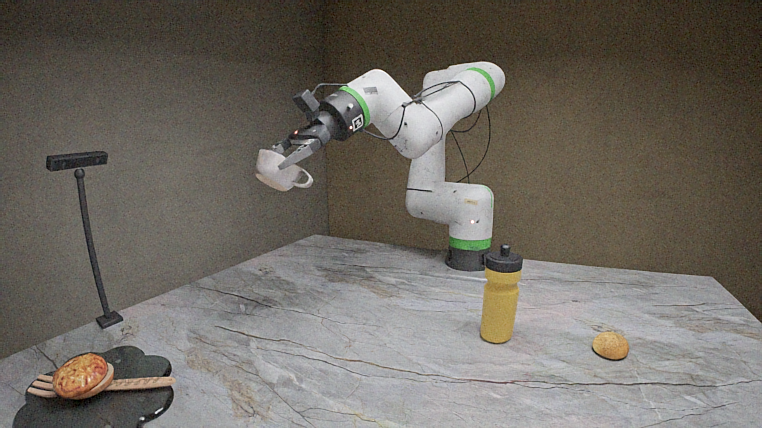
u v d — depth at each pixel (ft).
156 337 2.024
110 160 4.481
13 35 2.556
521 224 7.761
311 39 8.724
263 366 1.838
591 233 7.006
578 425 1.266
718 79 4.837
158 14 4.717
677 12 4.930
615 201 6.611
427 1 7.581
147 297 5.281
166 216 5.606
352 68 8.953
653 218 6.237
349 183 9.754
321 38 9.105
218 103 6.388
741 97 4.627
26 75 2.920
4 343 2.815
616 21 5.698
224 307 2.572
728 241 5.362
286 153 8.475
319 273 3.373
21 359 1.411
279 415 1.447
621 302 2.416
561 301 2.561
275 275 3.308
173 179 5.675
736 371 1.273
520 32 6.785
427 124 2.367
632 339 1.877
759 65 4.186
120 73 4.362
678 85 5.369
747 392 1.084
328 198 10.208
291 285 3.065
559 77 6.638
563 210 7.228
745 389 1.111
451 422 1.407
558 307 2.464
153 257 5.393
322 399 1.584
